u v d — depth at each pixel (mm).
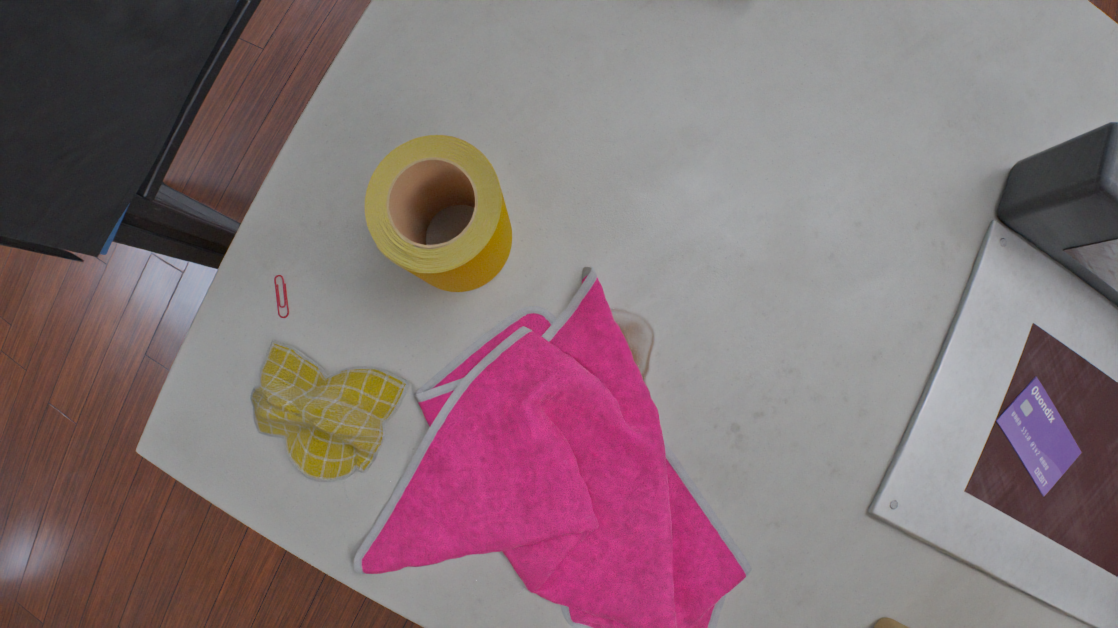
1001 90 489
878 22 492
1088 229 405
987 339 469
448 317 477
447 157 367
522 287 478
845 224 481
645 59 488
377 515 469
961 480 462
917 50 490
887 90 488
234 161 1296
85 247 418
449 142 368
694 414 473
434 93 487
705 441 472
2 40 268
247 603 1243
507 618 464
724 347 476
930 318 477
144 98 399
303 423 446
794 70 488
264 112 1302
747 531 468
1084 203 382
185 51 418
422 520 463
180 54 414
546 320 473
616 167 483
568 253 480
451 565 467
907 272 479
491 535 452
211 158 1296
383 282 478
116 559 1246
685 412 473
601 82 487
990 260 472
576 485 452
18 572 1242
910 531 460
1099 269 439
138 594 1242
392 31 490
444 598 465
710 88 487
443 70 488
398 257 363
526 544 448
